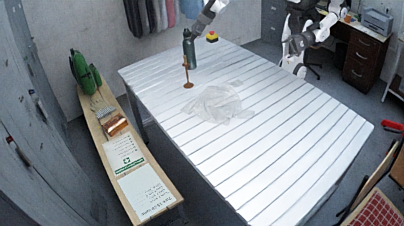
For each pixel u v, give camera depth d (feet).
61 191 2.961
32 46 4.960
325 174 2.595
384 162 2.281
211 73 4.548
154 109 3.834
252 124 3.394
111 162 4.242
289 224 2.184
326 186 2.459
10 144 1.892
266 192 2.537
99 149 4.520
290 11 4.140
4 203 1.314
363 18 6.358
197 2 6.502
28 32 4.746
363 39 6.290
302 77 4.910
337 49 8.303
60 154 3.231
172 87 4.266
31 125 2.515
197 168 2.920
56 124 5.103
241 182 2.682
